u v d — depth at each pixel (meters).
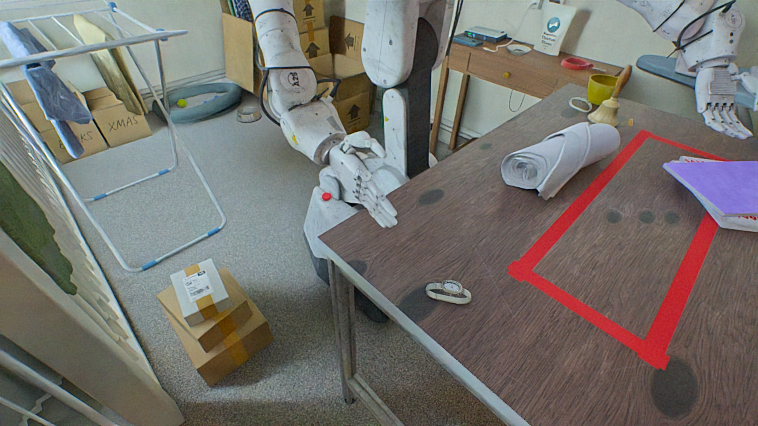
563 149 0.713
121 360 0.835
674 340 0.503
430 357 1.306
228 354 1.186
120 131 2.309
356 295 1.390
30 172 1.568
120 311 1.387
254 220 1.838
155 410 1.002
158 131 2.504
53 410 2.032
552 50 1.615
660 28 0.799
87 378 0.786
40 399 2.445
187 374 1.241
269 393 1.199
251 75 2.702
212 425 1.123
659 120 1.023
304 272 1.590
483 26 1.904
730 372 0.470
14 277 0.586
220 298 1.121
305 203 1.950
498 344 0.492
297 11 2.251
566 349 0.489
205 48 2.812
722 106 0.768
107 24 2.312
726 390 0.452
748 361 0.482
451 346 0.488
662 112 1.064
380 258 0.605
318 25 2.420
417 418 1.151
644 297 0.557
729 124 0.754
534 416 0.424
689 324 0.522
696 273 0.596
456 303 0.541
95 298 1.253
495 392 0.444
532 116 1.025
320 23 2.425
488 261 0.606
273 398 1.188
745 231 0.677
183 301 1.110
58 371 0.728
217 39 2.843
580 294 0.559
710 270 0.602
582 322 0.521
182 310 1.086
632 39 1.480
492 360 0.475
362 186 0.592
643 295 0.560
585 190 0.763
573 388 0.449
